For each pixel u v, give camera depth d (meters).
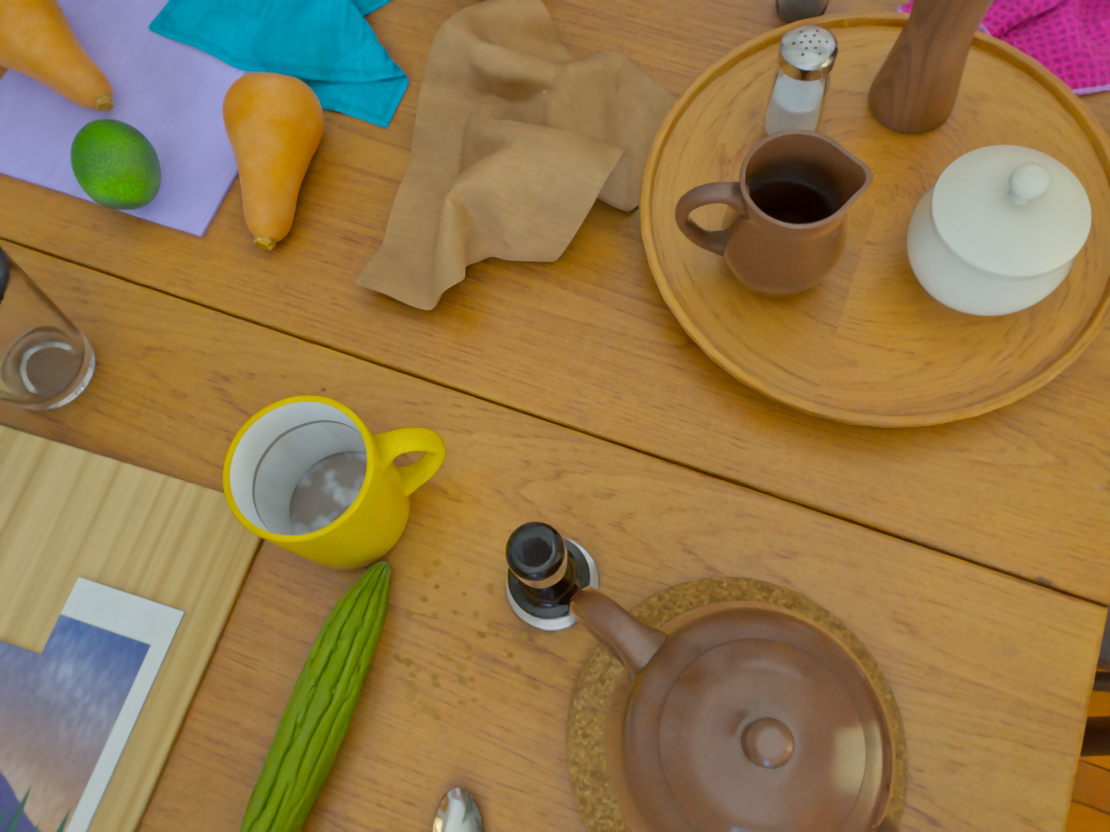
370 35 0.696
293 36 0.686
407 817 0.528
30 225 0.684
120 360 0.641
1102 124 0.642
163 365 0.637
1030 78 0.624
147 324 0.648
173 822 0.537
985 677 0.529
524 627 0.558
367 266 0.635
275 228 0.642
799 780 0.387
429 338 0.628
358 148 0.685
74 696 0.558
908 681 0.531
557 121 0.640
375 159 0.680
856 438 0.581
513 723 0.540
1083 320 0.564
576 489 0.584
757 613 0.439
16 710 0.557
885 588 0.549
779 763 0.372
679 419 0.595
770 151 0.525
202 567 0.580
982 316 0.570
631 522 0.575
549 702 0.543
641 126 0.668
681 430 0.592
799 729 0.392
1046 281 0.512
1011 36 0.663
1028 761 0.513
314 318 0.640
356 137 0.688
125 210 0.677
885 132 0.619
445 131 0.673
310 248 0.659
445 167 0.672
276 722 0.551
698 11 0.702
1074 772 0.510
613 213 0.649
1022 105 0.618
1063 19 0.650
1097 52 0.649
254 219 0.638
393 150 0.682
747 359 0.573
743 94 0.638
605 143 0.597
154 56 0.723
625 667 0.467
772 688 0.400
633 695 0.431
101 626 0.571
